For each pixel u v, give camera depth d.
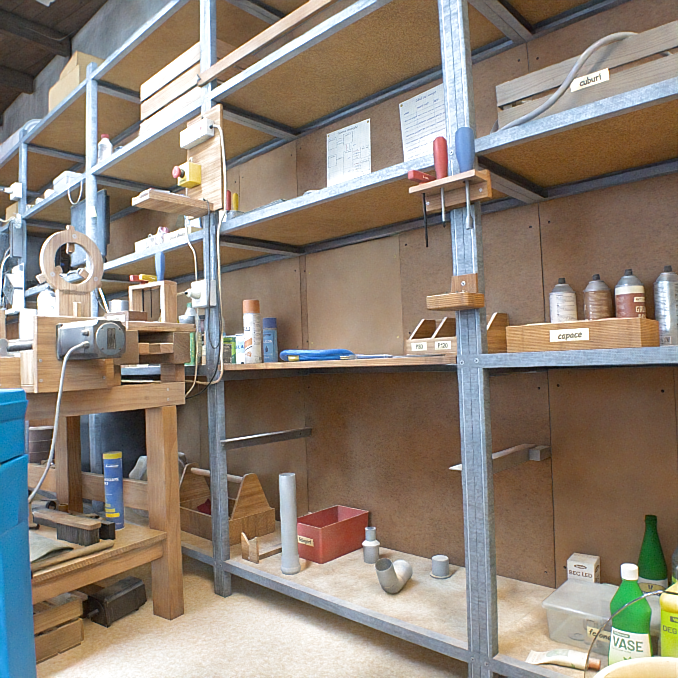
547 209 1.491
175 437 1.683
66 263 3.755
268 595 1.795
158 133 2.101
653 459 1.309
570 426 1.448
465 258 1.191
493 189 1.476
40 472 2.122
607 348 1.023
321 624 1.579
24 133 3.200
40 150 3.270
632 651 1.008
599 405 1.397
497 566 1.586
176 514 1.669
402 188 1.444
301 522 1.865
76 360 1.297
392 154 1.851
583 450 1.424
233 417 2.445
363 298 1.936
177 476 1.681
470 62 1.205
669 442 1.285
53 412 1.367
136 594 1.670
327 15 2.060
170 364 1.715
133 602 1.659
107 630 1.566
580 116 1.021
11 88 4.216
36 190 4.084
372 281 1.909
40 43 3.629
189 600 1.770
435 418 1.734
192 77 2.009
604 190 1.389
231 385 2.455
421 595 1.476
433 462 1.738
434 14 1.436
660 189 1.299
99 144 2.595
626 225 1.353
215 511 1.818
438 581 1.565
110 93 2.632
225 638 1.510
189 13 2.092
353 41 1.553
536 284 1.513
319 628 1.555
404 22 1.469
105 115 2.924
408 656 1.384
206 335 1.853
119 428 2.630
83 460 2.626
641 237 1.329
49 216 3.187
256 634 1.530
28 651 0.817
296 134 2.217
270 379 2.274
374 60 1.660
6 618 0.753
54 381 1.248
